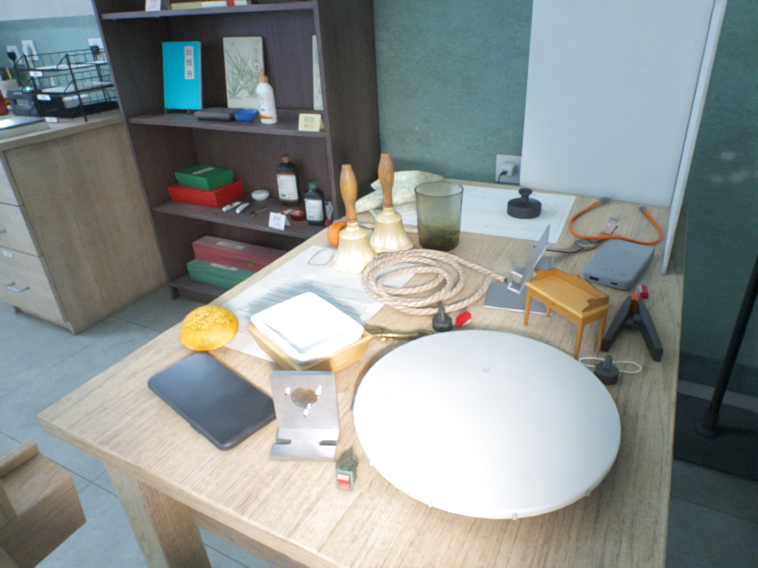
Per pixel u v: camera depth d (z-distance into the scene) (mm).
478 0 1447
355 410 502
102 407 560
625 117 979
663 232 902
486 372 545
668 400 533
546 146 1081
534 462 437
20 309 2209
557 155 1077
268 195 2072
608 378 553
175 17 1942
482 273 796
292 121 1701
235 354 637
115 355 1900
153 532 628
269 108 1655
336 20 1438
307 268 834
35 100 2022
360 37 1558
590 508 425
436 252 850
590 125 1018
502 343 589
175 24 1956
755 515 1214
